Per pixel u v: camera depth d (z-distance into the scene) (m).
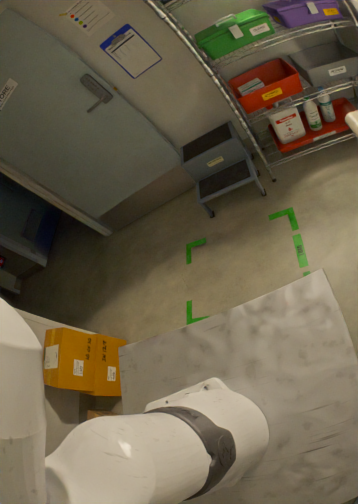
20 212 3.086
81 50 1.025
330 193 1.220
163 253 1.842
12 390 0.073
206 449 0.170
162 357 0.409
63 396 1.434
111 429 0.147
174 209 1.984
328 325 0.274
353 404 0.203
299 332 0.295
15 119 1.228
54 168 1.645
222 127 1.462
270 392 0.280
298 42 0.935
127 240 2.200
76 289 2.413
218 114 1.476
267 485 0.203
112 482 0.105
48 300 2.752
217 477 0.159
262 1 0.735
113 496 0.094
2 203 2.847
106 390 1.382
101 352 1.471
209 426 0.199
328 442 0.195
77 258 2.678
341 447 0.179
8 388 0.072
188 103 1.410
